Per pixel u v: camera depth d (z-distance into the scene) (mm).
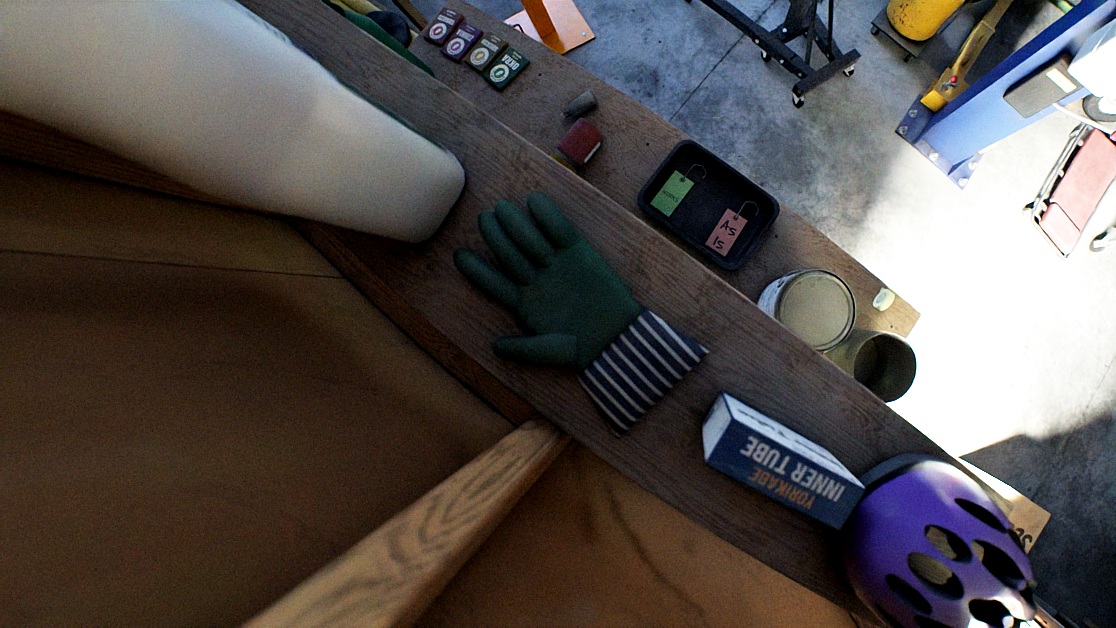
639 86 1679
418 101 322
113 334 194
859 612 336
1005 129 1300
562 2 1652
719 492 331
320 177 181
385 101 320
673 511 493
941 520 237
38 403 160
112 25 121
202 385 194
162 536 141
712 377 331
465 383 425
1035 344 1741
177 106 133
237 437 183
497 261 325
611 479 467
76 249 229
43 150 273
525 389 326
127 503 145
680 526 467
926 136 1666
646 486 330
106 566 132
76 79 121
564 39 1654
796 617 417
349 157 192
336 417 245
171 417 174
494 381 426
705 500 331
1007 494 1350
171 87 131
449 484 186
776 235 834
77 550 133
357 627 101
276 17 316
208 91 136
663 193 821
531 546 281
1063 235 1605
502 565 244
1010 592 222
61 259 220
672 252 329
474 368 425
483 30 812
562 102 820
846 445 334
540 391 327
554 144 820
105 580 130
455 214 324
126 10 123
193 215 313
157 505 147
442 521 162
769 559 333
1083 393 1753
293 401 227
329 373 275
